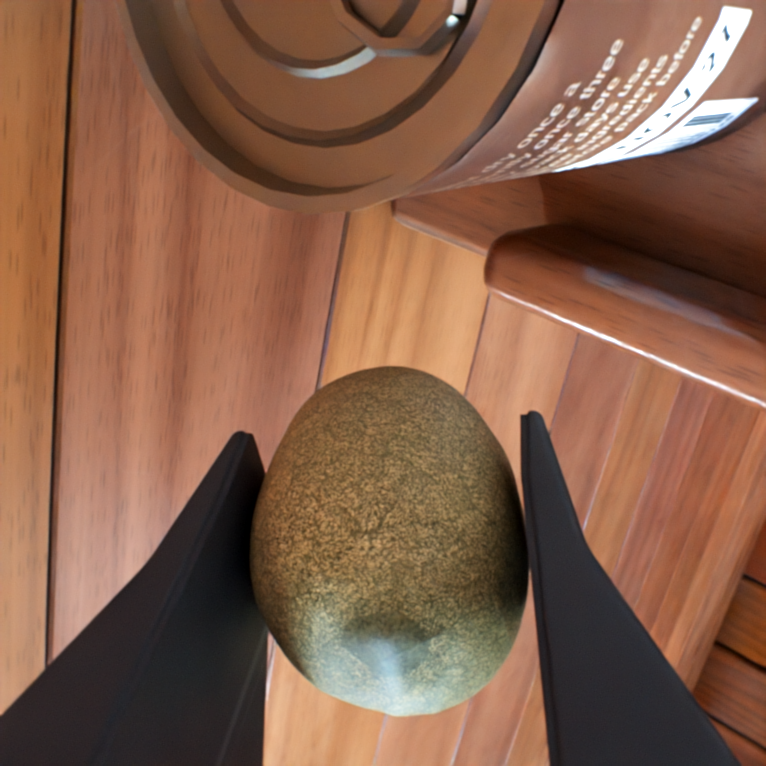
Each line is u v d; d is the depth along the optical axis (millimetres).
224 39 134
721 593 1071
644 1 116
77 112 177
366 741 413
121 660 105
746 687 1181
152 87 140
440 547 116
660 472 627
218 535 125
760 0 146
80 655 107
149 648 106
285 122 130
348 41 120
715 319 180
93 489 220
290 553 117
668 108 148
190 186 206
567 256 198
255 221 227
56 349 197
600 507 550
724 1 135
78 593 230
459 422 130
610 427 504
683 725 86
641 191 213
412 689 123
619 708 89
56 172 178
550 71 109
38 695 103
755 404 178
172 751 109
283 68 127
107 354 207
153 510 239
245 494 135
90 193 186
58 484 211
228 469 132
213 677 121
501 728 575
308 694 350
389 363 301
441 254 300
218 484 129
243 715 130
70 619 231
